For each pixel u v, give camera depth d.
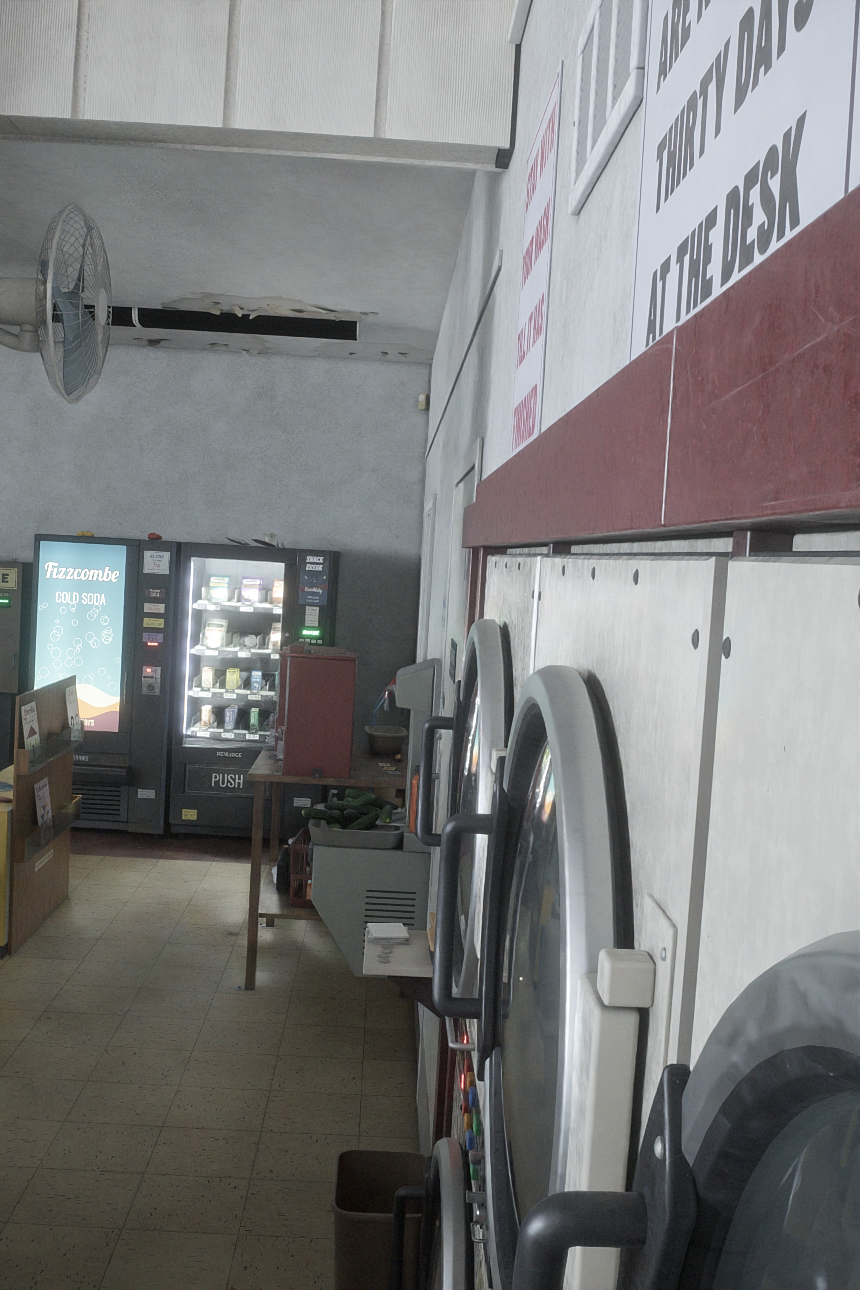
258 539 7.751
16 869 5.398
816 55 0.637
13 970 5.201
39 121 2.572
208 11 2.512
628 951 0.818
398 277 5.752
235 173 4.270
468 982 1.816
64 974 5.196
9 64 2.505
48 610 7.454
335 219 4.801
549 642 1.439
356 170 4.163
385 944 2.687
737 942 0.638
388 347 7.725
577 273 1.523
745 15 0.781
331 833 4.278
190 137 2.631
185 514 8.276
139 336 7.832
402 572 8.351
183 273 5.920
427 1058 3.730
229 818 7.570
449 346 5.451
